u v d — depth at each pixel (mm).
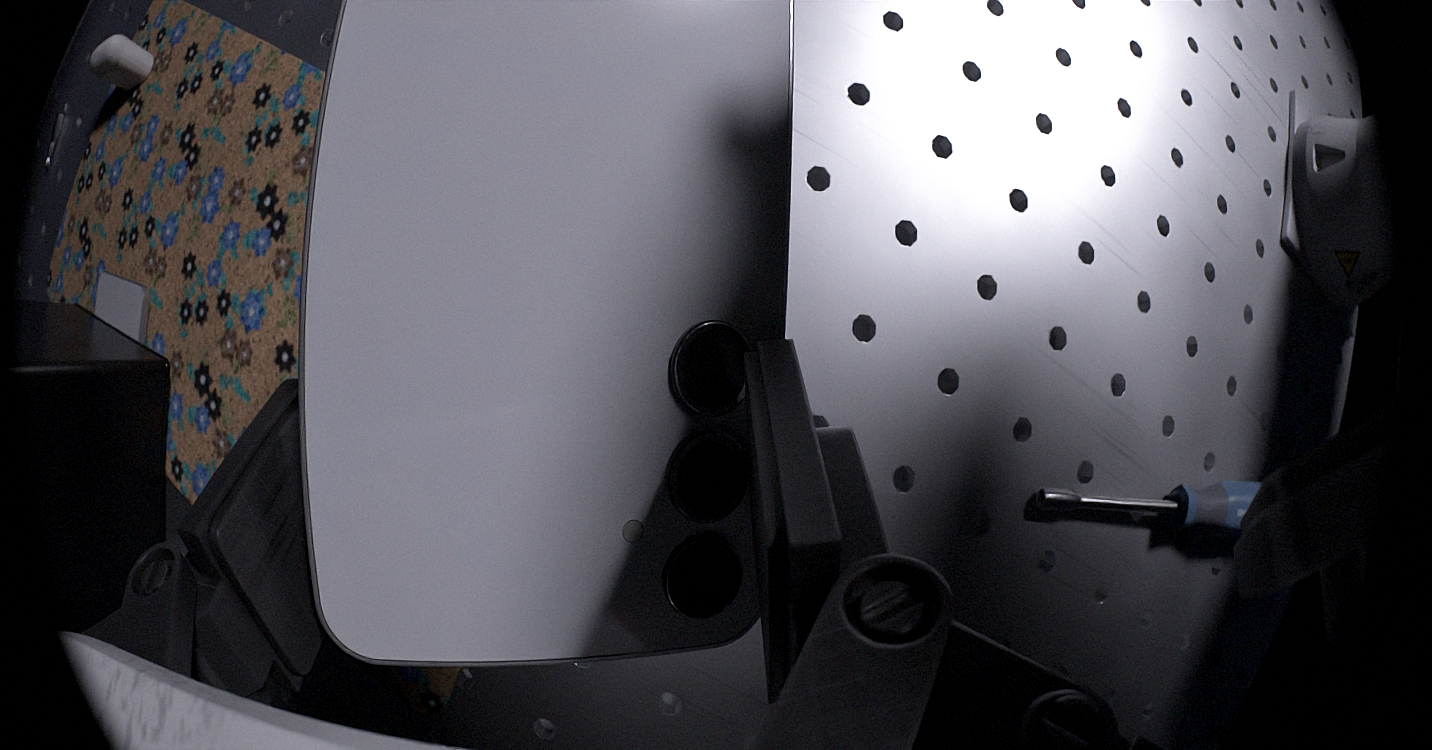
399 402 85
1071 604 307
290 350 308
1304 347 315
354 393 82
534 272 92
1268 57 326
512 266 90
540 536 94
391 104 82
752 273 105
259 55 316
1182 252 317
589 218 94
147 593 55
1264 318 315
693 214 101
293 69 316
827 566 61
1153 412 312
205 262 310
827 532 60
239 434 305
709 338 101
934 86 319
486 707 303
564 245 93
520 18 88
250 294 309
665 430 100
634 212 97
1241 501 278
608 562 98
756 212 105
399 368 85
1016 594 307
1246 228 318
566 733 302
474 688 303
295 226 311
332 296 80
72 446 203
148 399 274
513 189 90
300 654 77
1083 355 313
